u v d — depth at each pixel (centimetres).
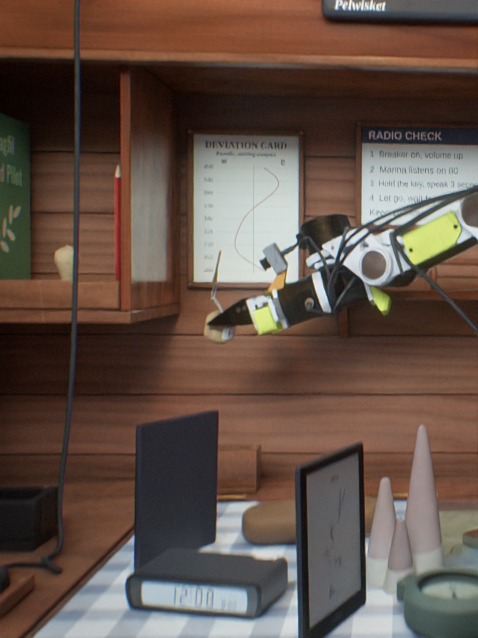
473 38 100.5
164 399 124.5
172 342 124.3
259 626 72.1
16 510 91.1
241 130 123.0
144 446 83.7
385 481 82.2
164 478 86.2
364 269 103.6
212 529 92.7
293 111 124.4
